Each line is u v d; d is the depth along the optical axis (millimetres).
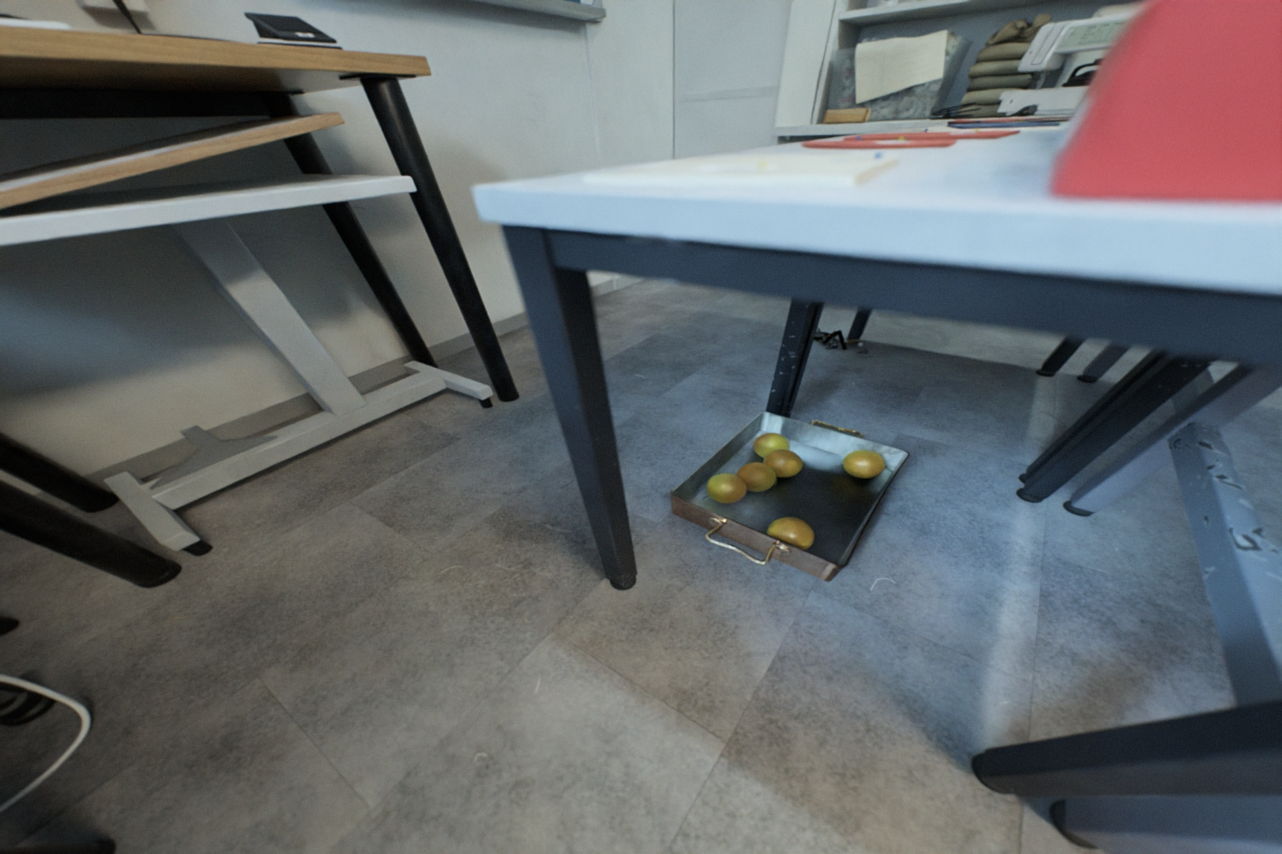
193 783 554
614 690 626
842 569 778
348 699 629
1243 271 132
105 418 975
